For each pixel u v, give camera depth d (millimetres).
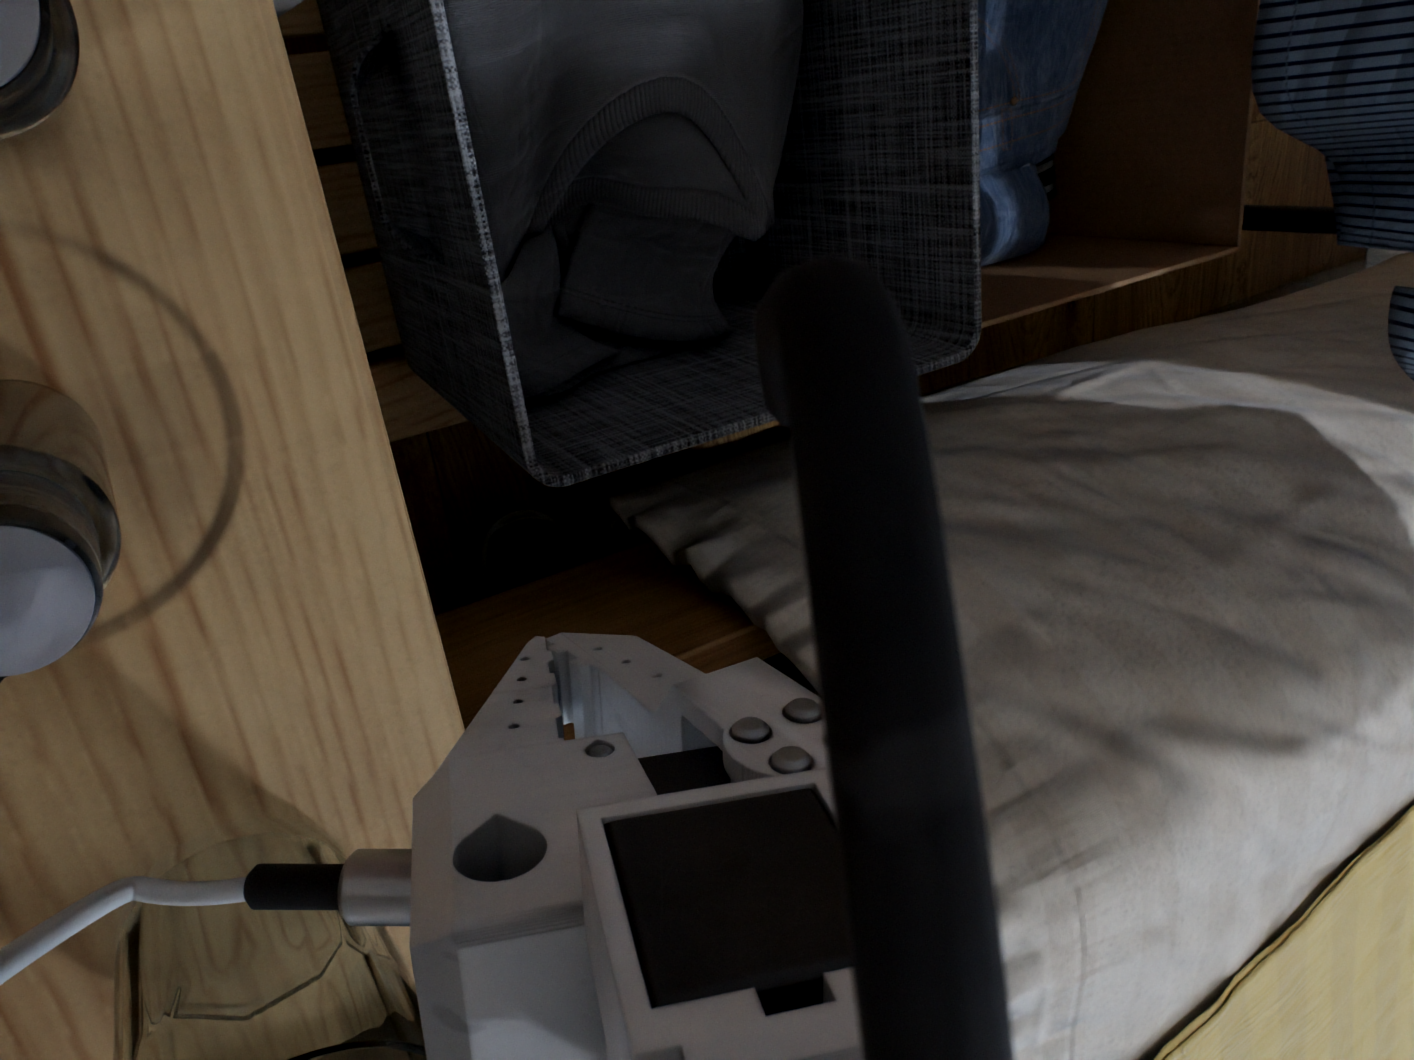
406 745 308
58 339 233
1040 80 832
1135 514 637
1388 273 1016
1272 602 589
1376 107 591
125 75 225
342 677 291
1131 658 548
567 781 148
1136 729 525
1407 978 732
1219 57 796
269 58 237
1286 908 606
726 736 152
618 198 642
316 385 264
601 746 157
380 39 488
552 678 197
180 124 232
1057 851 492
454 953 121
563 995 127
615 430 579
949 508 639
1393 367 792
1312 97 614
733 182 650
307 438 267
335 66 628
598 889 104
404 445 840
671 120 604
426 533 872
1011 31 804
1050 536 615
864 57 645
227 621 270
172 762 274
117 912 278
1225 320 918
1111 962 514
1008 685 531
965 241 626
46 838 263
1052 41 816
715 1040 86
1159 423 723
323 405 266
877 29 629
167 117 231
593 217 664
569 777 149
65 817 264
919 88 617
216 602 268
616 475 950
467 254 493
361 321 693
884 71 635
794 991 93
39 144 221
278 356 257
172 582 260
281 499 268
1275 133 1288
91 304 234
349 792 303
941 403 815
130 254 235
